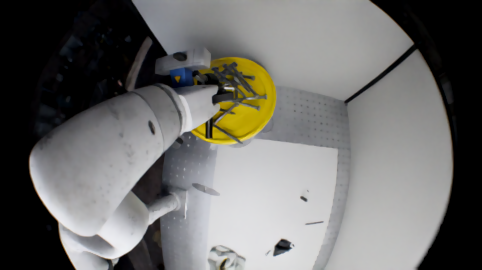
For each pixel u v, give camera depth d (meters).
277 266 0.547
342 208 0.599
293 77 0.670
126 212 0.078
